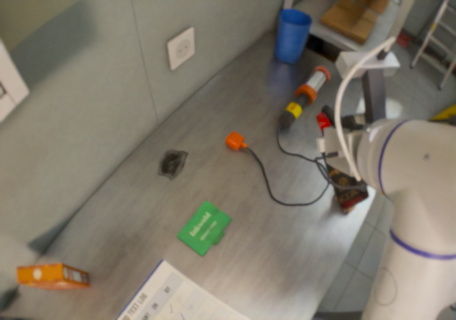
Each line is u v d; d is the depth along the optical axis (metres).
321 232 0.613
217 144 0.717
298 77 0.864
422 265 0.188
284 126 0.739
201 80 0.797
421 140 0.202
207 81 0.832
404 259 0.205
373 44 0.930
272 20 0.958
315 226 0.620
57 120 0.417
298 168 0.695
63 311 0.474
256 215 0.628
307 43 1.518
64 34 0.330
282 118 0.720
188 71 0.709
